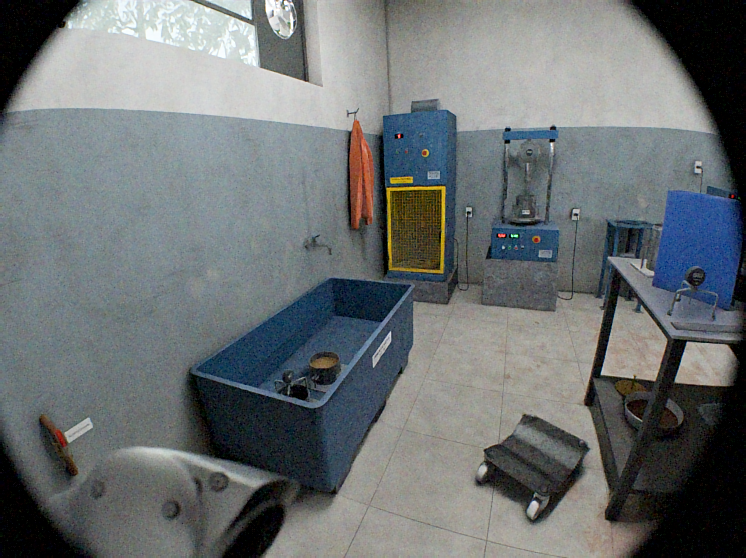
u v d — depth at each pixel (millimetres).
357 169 2443
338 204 2451
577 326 2499
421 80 3072
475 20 2719
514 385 1913
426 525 1176
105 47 919
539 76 2674
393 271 3228
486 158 3071
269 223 1764
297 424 1158
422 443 1564
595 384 1574
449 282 3057
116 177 1027
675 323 848
